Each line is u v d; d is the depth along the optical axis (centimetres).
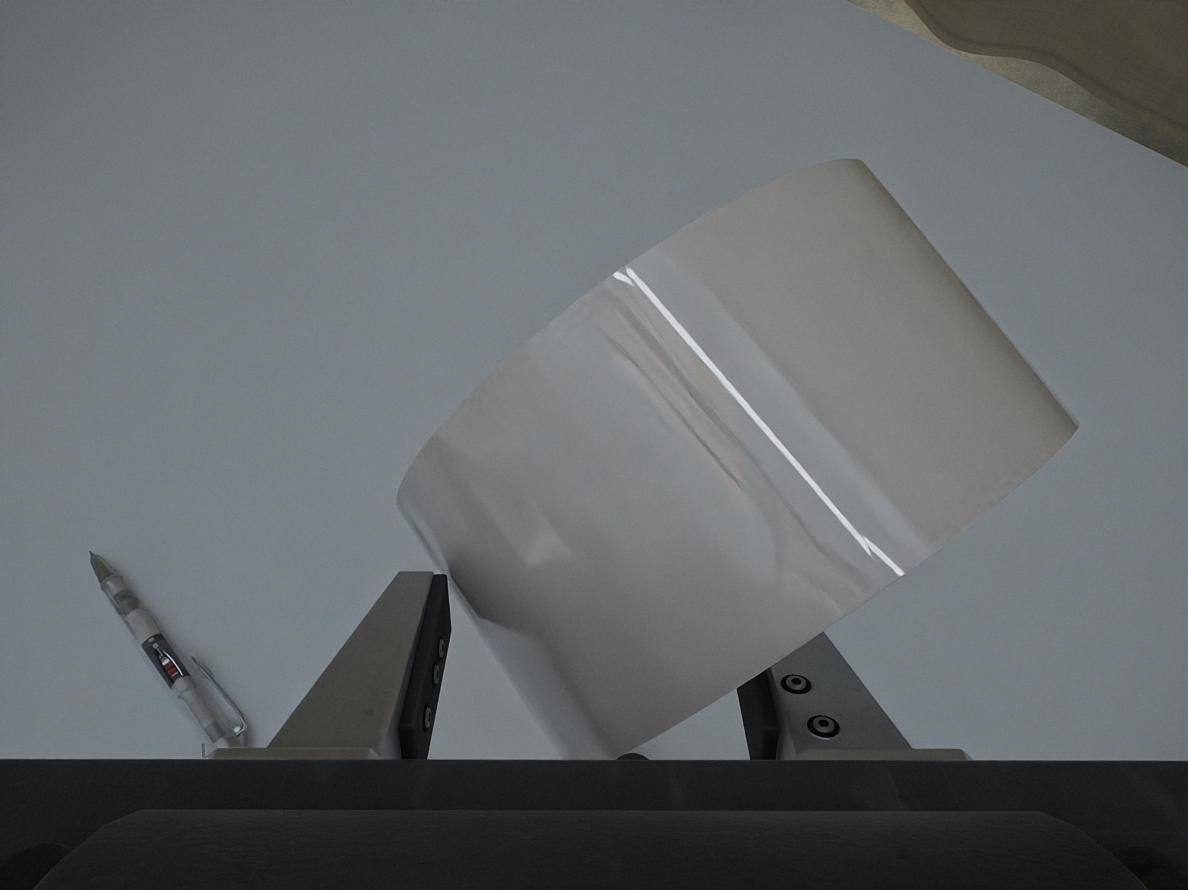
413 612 13.1
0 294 48.2
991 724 38.7
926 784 7.7
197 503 43.9
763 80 49.5
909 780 7.7
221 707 40.9
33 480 44.8
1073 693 38.9
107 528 43.8
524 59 50.9
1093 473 41.8
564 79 50.3
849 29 50.2
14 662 42.1
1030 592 40.3
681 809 7.5
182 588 42.7
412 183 48.8
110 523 43.9
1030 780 7.7
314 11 52.8
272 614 42.0
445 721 40.1
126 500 44.2
